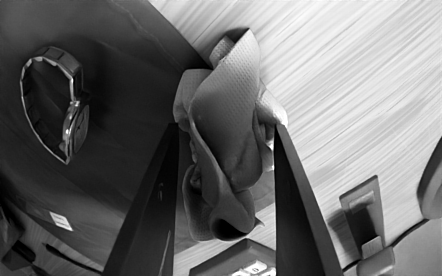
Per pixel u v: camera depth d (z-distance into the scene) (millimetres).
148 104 125
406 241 245
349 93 116
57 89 117
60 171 164
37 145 147
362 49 100
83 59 108
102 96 122
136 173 160
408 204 185
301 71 111
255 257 208
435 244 203
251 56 96
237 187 98
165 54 107
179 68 112
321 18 94
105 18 96
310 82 114
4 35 92
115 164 155
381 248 134
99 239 230
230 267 224
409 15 83
